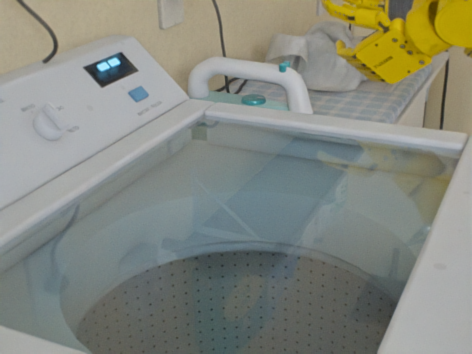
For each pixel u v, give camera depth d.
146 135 0.840
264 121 0.890
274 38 1.393
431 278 0.531
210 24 1.329
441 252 0.567
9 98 0.762
